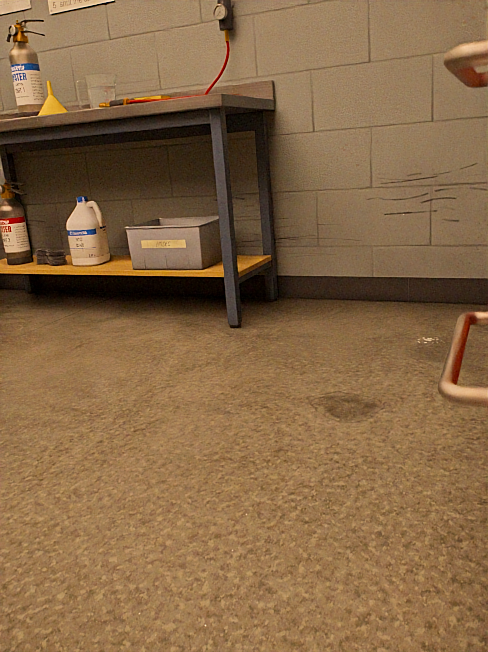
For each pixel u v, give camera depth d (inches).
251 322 86.75
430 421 52.44
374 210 88.96
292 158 91.64
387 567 34.98
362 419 53.82
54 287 118.49
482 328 76.12
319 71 86.27
